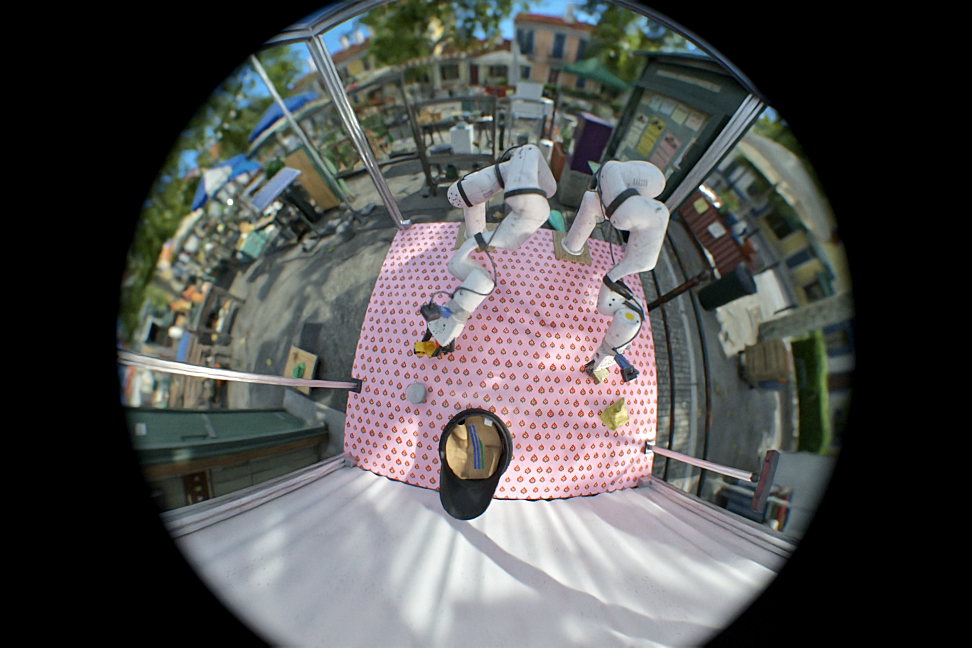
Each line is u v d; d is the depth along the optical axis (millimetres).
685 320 1513
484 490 419
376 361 652
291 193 1531
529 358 647
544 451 561
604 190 294
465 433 540
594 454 548
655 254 286
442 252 778
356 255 1933
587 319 683
